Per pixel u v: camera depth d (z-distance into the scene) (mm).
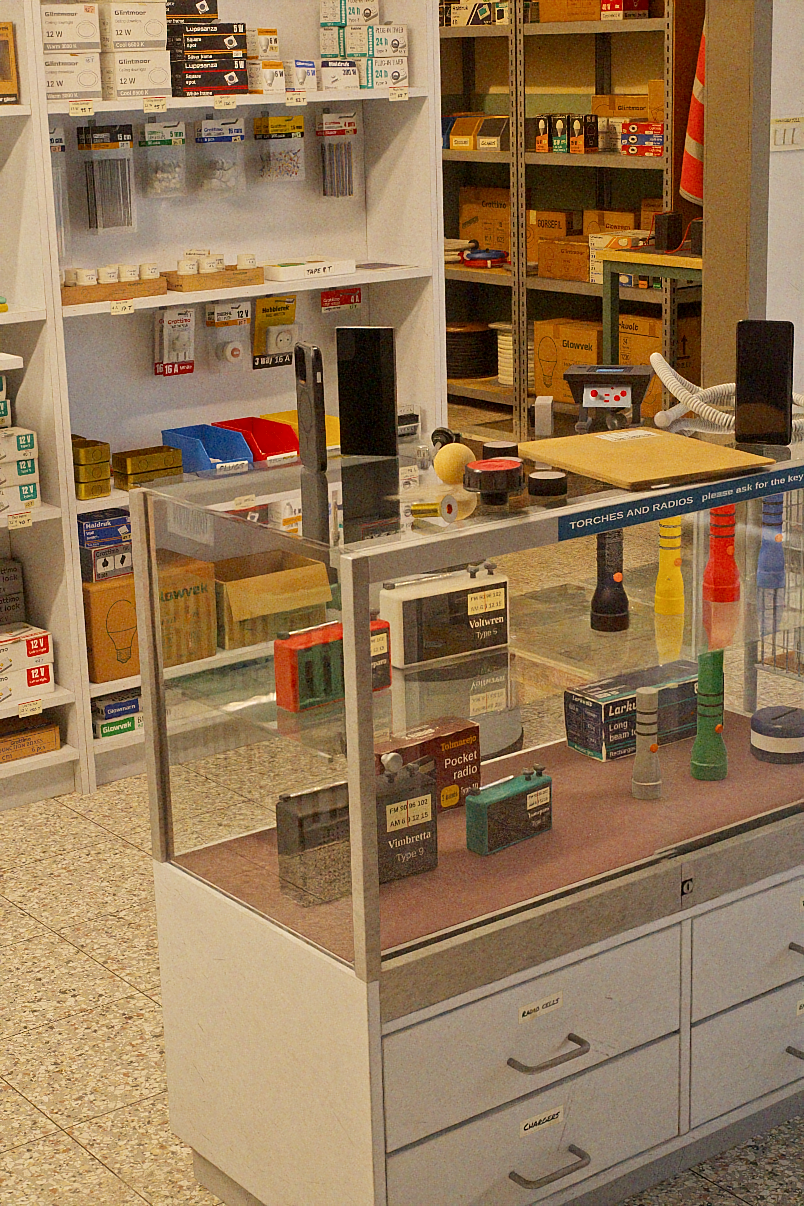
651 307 7891
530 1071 2328
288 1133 2398
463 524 2198
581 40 7931
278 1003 2359
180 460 4082
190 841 3815
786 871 2597
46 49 3735
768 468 2438
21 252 3842
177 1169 2695
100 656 4045
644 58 7673
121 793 4073
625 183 7880
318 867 2387
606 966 2424
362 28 4167
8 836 3865
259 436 4362
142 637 2463
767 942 2602
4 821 3942
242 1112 2482
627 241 7327
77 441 4029
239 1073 2470
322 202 4420
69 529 3928
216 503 4409
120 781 4141
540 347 7812
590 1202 2553
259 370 4408
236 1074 2476
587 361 7616
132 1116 2833
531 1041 2370
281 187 4348
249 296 4354
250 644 4290
